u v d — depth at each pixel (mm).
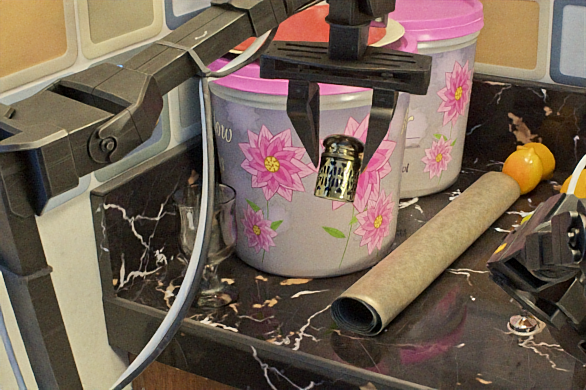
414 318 1060
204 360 1073
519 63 1446
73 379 666
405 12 1314
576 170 795
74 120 597
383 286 1042
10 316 988
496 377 944
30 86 945
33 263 614
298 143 1062
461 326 1041
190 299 615
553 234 489
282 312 1080
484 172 1469
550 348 991
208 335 1054
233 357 1047
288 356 1004
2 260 631
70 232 1053
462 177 1451
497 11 1431
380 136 829
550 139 1449
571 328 806
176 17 1140
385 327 1044
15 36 912
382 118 810
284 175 1085
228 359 1052
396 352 995
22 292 627
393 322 1053
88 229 1081
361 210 1121
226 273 1172
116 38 1049
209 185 626
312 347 1009
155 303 1103
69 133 578
